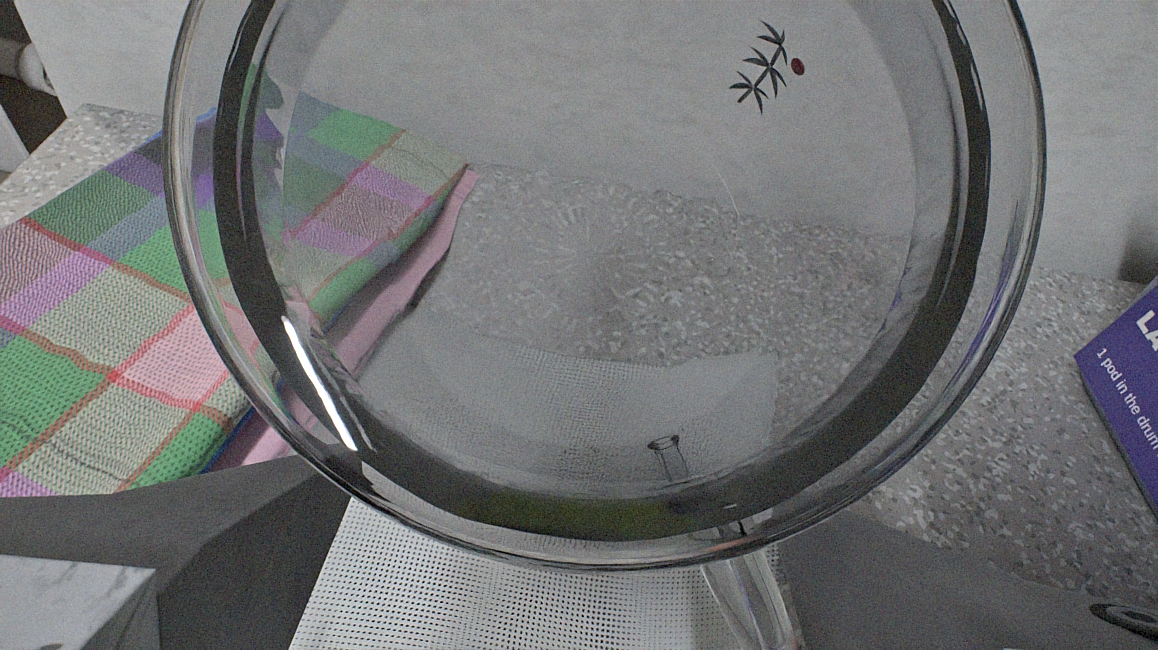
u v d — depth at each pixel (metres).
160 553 0.065
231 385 0.213
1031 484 0.263
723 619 0.213
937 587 0.077
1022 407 0.287
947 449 0.268
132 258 0.252
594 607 0.211
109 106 0.353
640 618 0.209
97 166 0.302
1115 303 0.339
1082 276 0.349
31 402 0.211
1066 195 0.341
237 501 0.081
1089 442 0.280
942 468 0.262
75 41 0.327
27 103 1.695
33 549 0.064
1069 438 0.280
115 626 0.054
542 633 0.203
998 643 0.066
